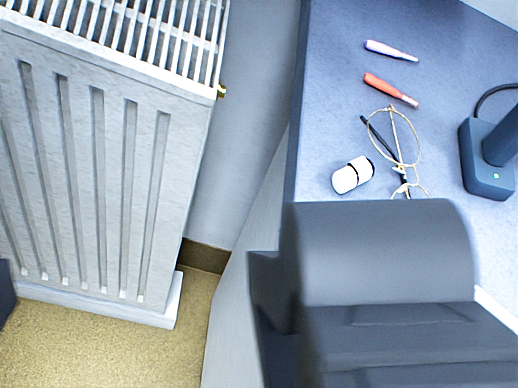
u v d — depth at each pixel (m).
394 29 0.507
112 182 0.620
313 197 0.418
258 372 0.559
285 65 0.657
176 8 0.541
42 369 0.994
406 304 0.052
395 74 0.491
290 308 0.062
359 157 0.428
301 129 0.431
